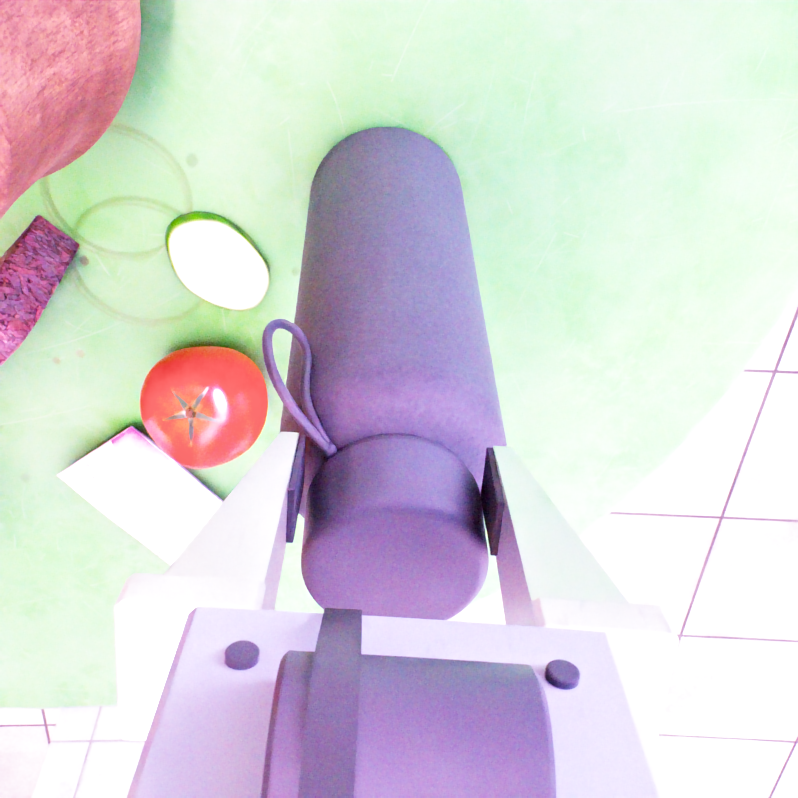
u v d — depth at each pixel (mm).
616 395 540
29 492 571
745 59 433
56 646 651
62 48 299
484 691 140
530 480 258
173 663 165
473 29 421
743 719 1955
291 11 415
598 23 422
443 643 173
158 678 193
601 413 547
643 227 479
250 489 241
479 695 139
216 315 503
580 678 168
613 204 471
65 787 1392
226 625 173
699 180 465
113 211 467
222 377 474
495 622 1775
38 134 289
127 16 343
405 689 139
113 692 682
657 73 435
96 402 534
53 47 293
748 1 419
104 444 537
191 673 162
